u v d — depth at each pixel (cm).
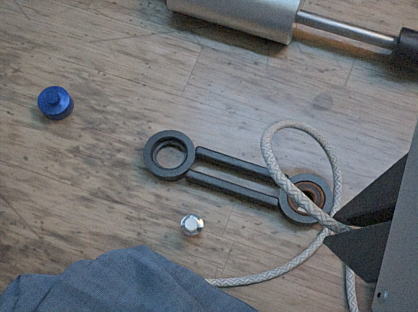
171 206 41.6
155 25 45.5
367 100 43.2
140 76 44.4
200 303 38.1
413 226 17.6
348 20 45.0
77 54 45.0
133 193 41.9
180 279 38.3
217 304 38.2
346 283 39.4
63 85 44.4
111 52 45.0
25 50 45.3
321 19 42.6
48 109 42.6
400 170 25.9
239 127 43.0
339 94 43.4
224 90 43.8
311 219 39.8
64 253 40.9
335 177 39.8
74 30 45.6
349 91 43.4
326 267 40.0
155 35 45.2
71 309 36.9
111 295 37.3
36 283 38.6
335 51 44.4
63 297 36.9
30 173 42.6
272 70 44.1
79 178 42.4
